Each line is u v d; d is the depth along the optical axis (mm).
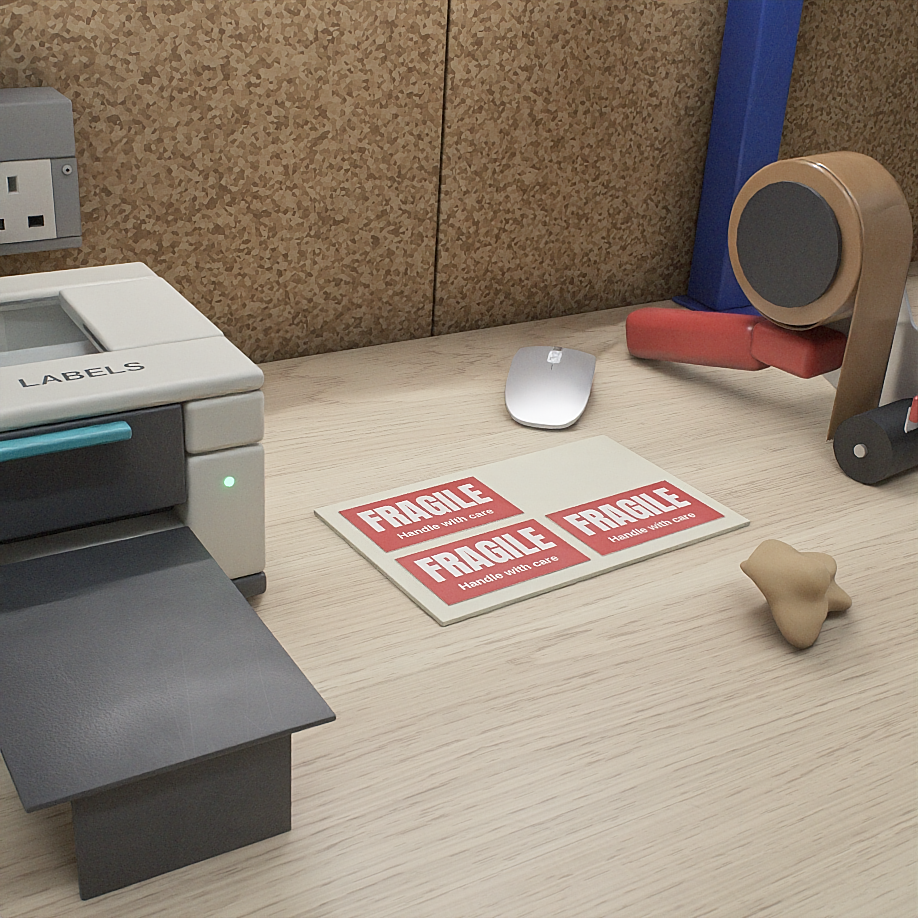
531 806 518
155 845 466
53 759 448
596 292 1045
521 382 856
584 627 634
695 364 904
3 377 562
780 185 781
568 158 978
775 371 950
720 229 1026
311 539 696
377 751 542
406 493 742
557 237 1003
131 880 467
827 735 569
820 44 1058
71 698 479
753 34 957
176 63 800
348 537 694
